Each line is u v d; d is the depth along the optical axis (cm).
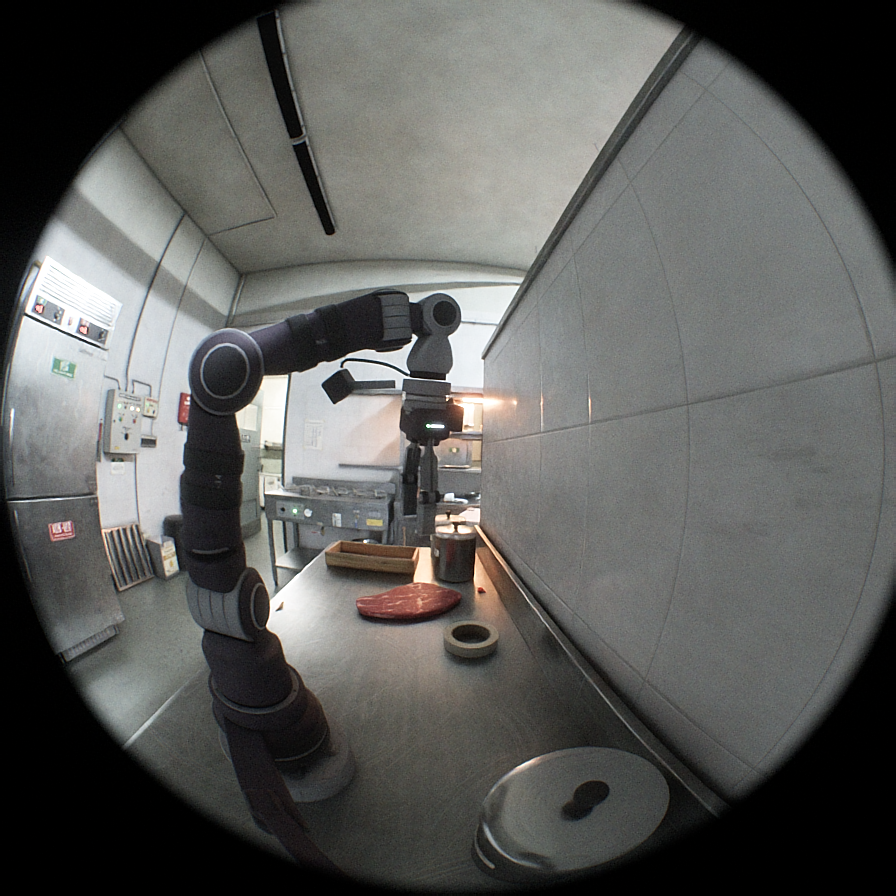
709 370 19.8
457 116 121.6
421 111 115.7
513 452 82.6
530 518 65.9
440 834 8.0
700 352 20.7
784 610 8.5
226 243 217.8
